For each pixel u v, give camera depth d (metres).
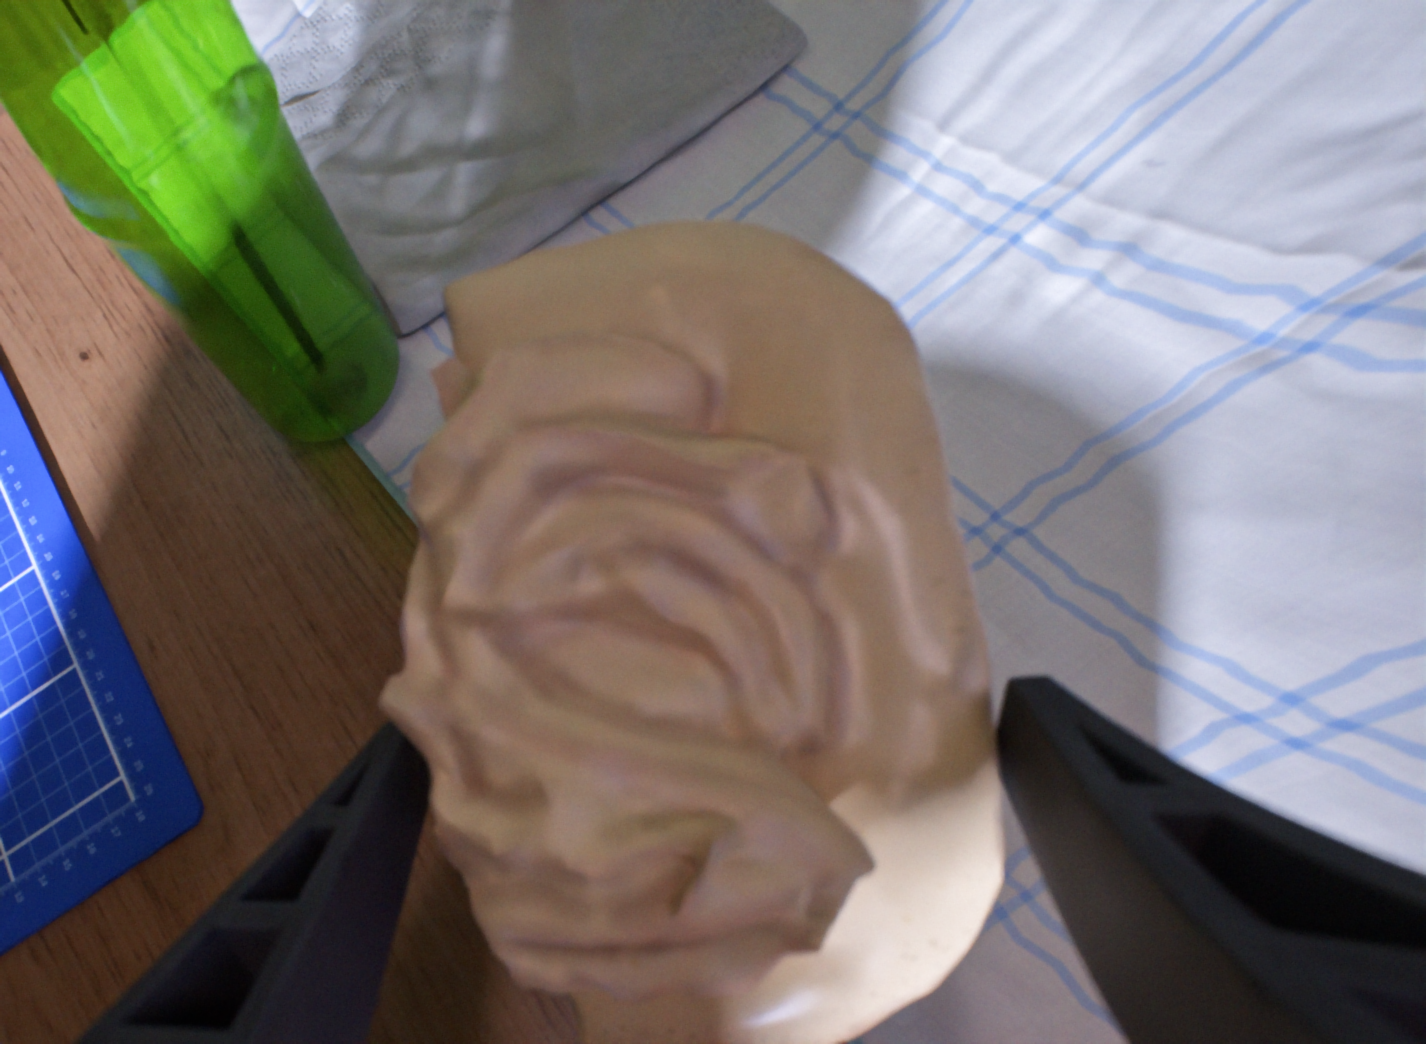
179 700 0.269
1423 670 0.192
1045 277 0.235
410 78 0.317
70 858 0.259
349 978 0.090
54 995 0.250
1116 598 0.206
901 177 0.255
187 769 0.261
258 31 0.351
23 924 0.256
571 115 0.291
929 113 0.259
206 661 0.271
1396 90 0.228
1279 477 0.207
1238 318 0.219
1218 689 0.196
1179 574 0.205
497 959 0.219
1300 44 0.236
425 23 0.322
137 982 0.081
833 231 0.256
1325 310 0.216
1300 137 0.229
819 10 0.279
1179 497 0.210
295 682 0.260
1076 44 0.252
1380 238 0.218
